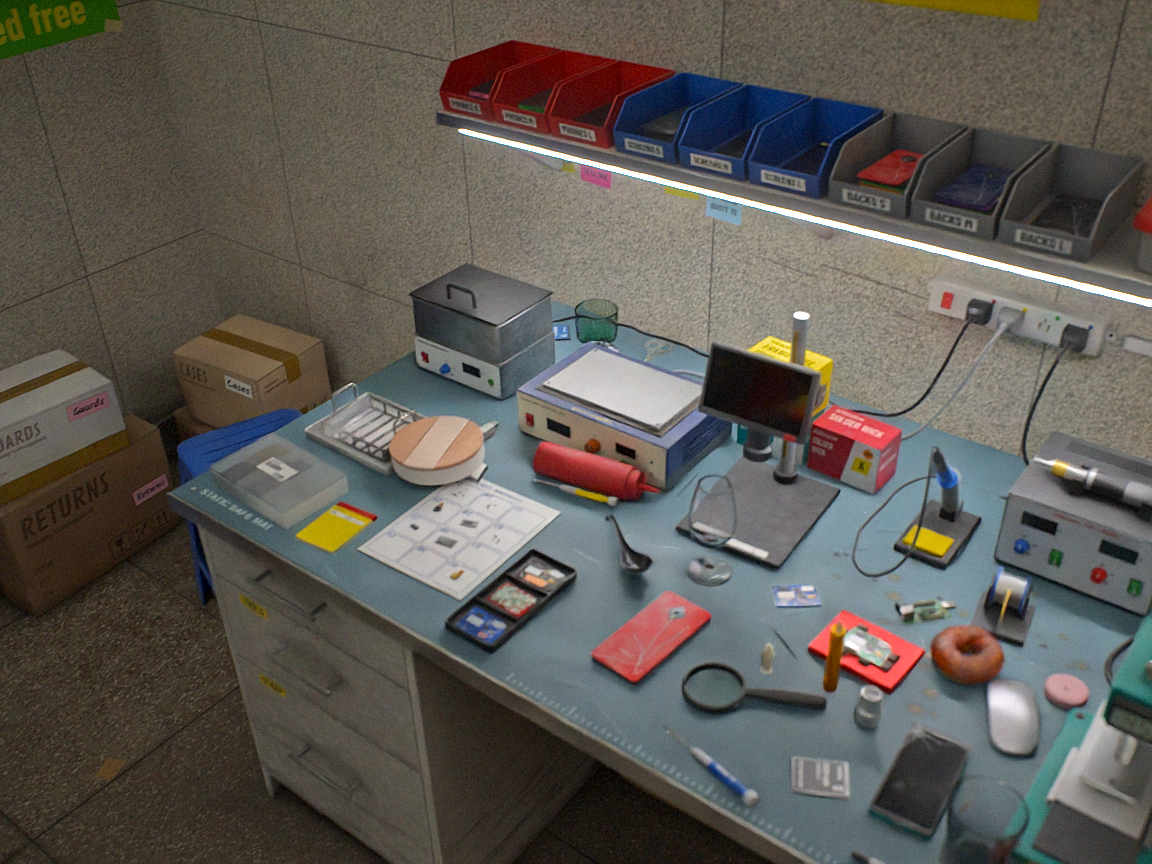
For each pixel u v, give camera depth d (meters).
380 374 2.090
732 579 1.597
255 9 2.516
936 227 1.540
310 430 1.923
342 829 2.162
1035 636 1.491
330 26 2.393
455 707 1.753
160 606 2.698
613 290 2.243
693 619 1.517
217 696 2.454
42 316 2.775
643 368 1.896
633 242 2.155
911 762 1.311
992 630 1.488
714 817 1.284
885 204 1.565
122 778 2.274
